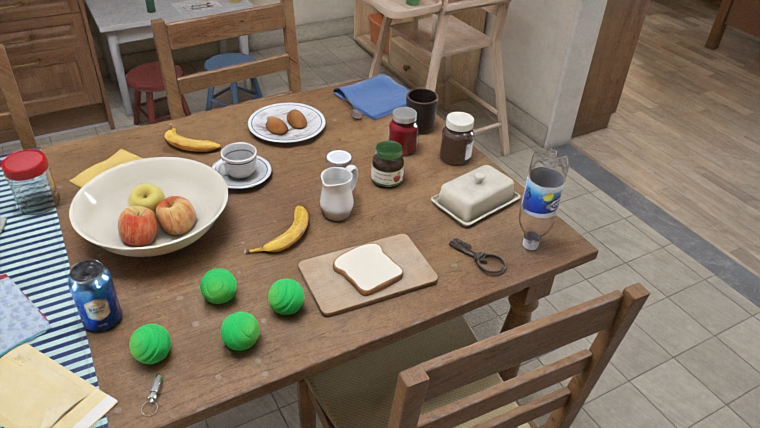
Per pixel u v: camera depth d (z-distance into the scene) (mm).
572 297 2266
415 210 1396
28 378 1004
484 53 3264
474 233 1341
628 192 2787
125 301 1153
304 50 3831
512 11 2986
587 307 946
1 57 1564
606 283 2328
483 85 3326
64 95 2847
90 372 1028
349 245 1297
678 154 3050
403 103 1767
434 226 1355
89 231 1215
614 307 978
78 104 2896
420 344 1483
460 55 3211
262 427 1811
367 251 1247
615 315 995
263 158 1503
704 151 3081
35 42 2665
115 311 1088
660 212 2681
